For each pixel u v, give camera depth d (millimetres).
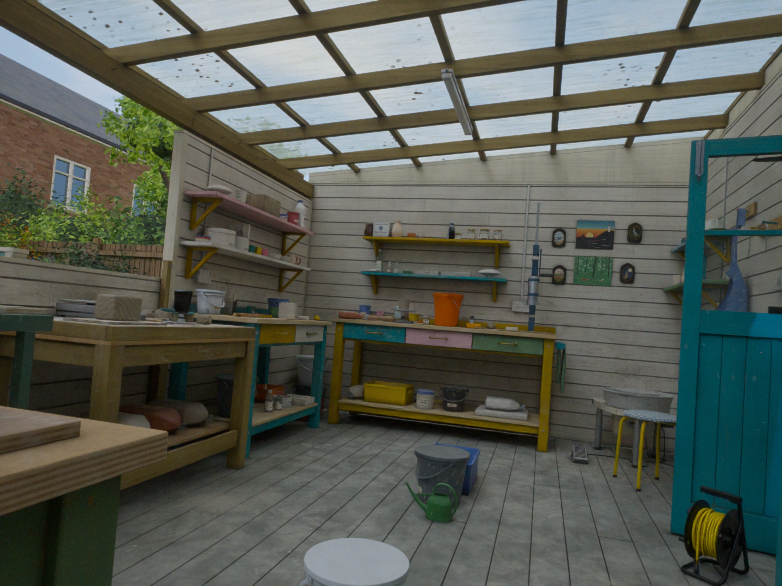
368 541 1592
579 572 2074
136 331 2229
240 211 3934
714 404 2520
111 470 392
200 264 3507
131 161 12247
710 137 4313
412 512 2587
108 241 9971
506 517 2616
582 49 2911
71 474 358
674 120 3986
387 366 5054
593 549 2307
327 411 5107
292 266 4503
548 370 4104
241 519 2344
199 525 2247
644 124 4040
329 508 2557
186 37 2809
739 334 2485
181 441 2680
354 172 5272
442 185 5014
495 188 4881
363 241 5190
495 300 4792
